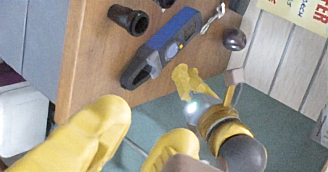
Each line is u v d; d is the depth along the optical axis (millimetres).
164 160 162
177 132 167
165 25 749
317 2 824
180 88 611
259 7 949
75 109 679
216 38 937
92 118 158
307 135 927
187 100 591
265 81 974
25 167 104
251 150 477
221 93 1125
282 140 988
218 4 870
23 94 1409
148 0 684
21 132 1481
